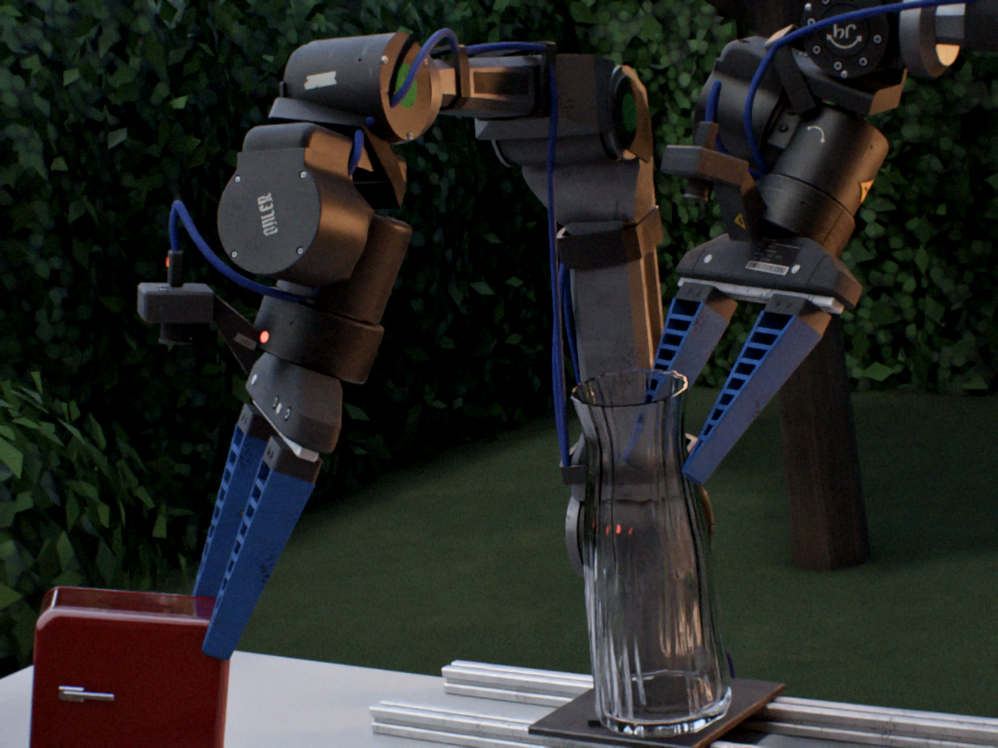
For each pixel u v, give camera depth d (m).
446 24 5.960
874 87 1.313
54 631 1.131
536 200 6.186
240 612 1.133
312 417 1.089
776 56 1.326
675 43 6.157
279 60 5.416
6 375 4.625
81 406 4.793
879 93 1.311
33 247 4.666
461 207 5.817
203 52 5.203
